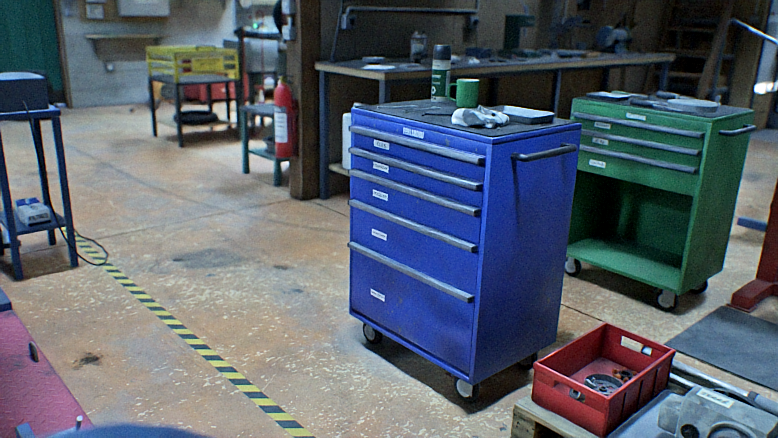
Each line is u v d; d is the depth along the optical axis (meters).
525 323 2.109
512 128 1.887
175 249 3.326
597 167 2.855
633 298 2.921
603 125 2.795
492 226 1.856
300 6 3.812
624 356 2.088
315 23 3.911
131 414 2.006
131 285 2.897
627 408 1.827
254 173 4.815
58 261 3.132
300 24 3.844
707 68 6.196
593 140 2.845
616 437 1.747
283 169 4.953
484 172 1.801
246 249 3.355
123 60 7.508
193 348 2.395
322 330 2.555
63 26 6.999
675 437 1.702
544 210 2.015
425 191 1.992
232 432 1.938
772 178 5.137
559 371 1.975
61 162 2.918
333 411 2.053
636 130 2.687
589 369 2.076
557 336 2.564
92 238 3.440
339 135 4.249
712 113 2.558
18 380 1.966
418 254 2.071
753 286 2.938
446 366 2.071
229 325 2.572
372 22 4.195
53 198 4.089
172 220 3.754
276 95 3.936
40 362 2.066
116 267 3.084
